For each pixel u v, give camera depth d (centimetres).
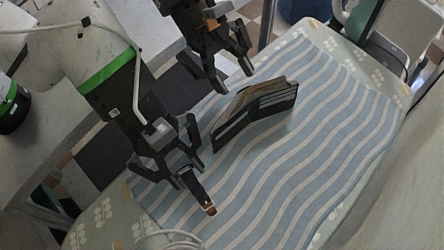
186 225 45.2
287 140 52.4
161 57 69.0
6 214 73.1
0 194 49.0
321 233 44.8
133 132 37.2
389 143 52.4
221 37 44.6
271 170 49.8
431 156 42.9
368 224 52.2
